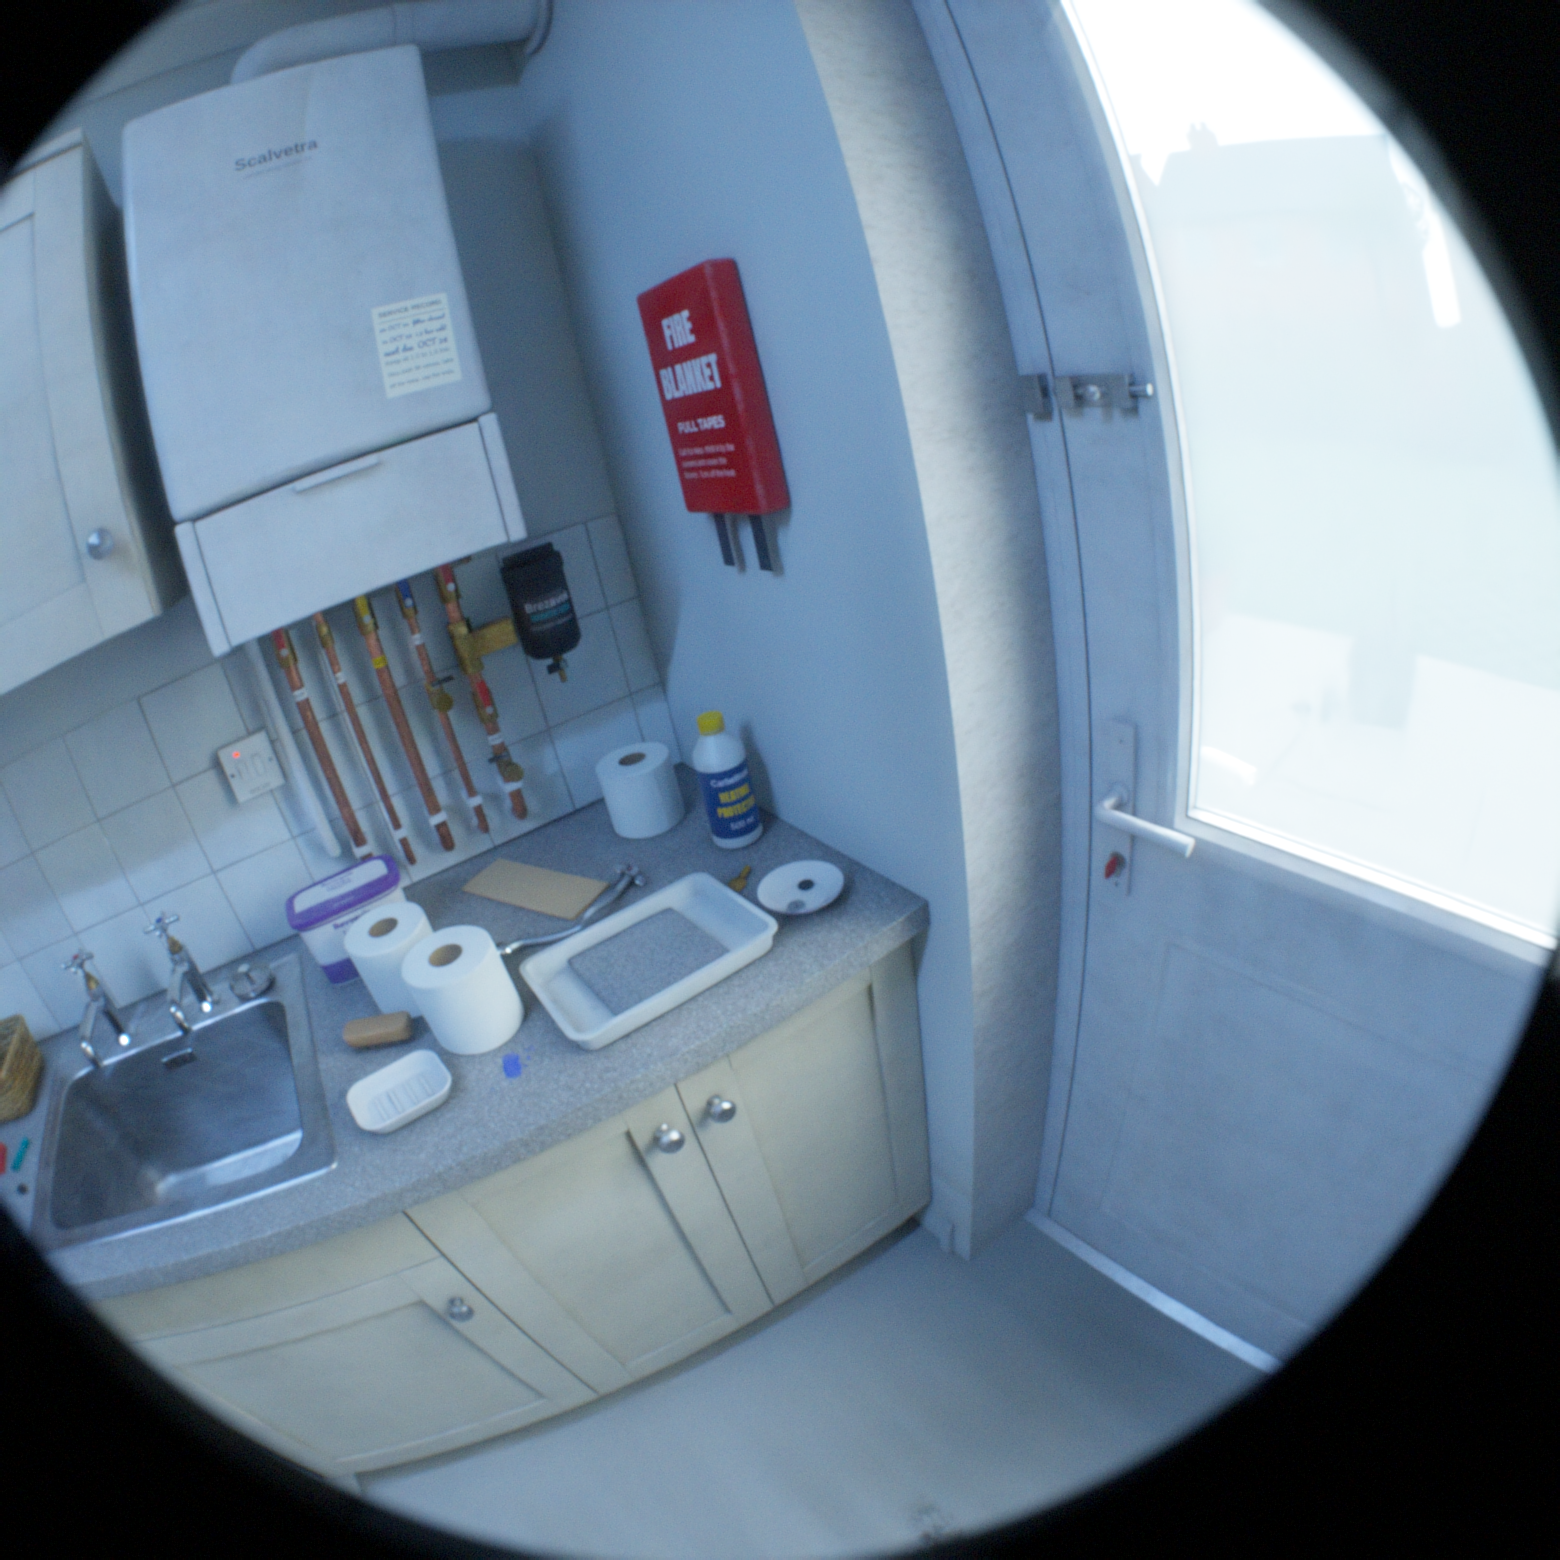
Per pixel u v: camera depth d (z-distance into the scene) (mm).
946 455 702
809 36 534
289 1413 640
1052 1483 646
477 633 1138
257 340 699
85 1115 777
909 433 674
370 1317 692
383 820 1178
